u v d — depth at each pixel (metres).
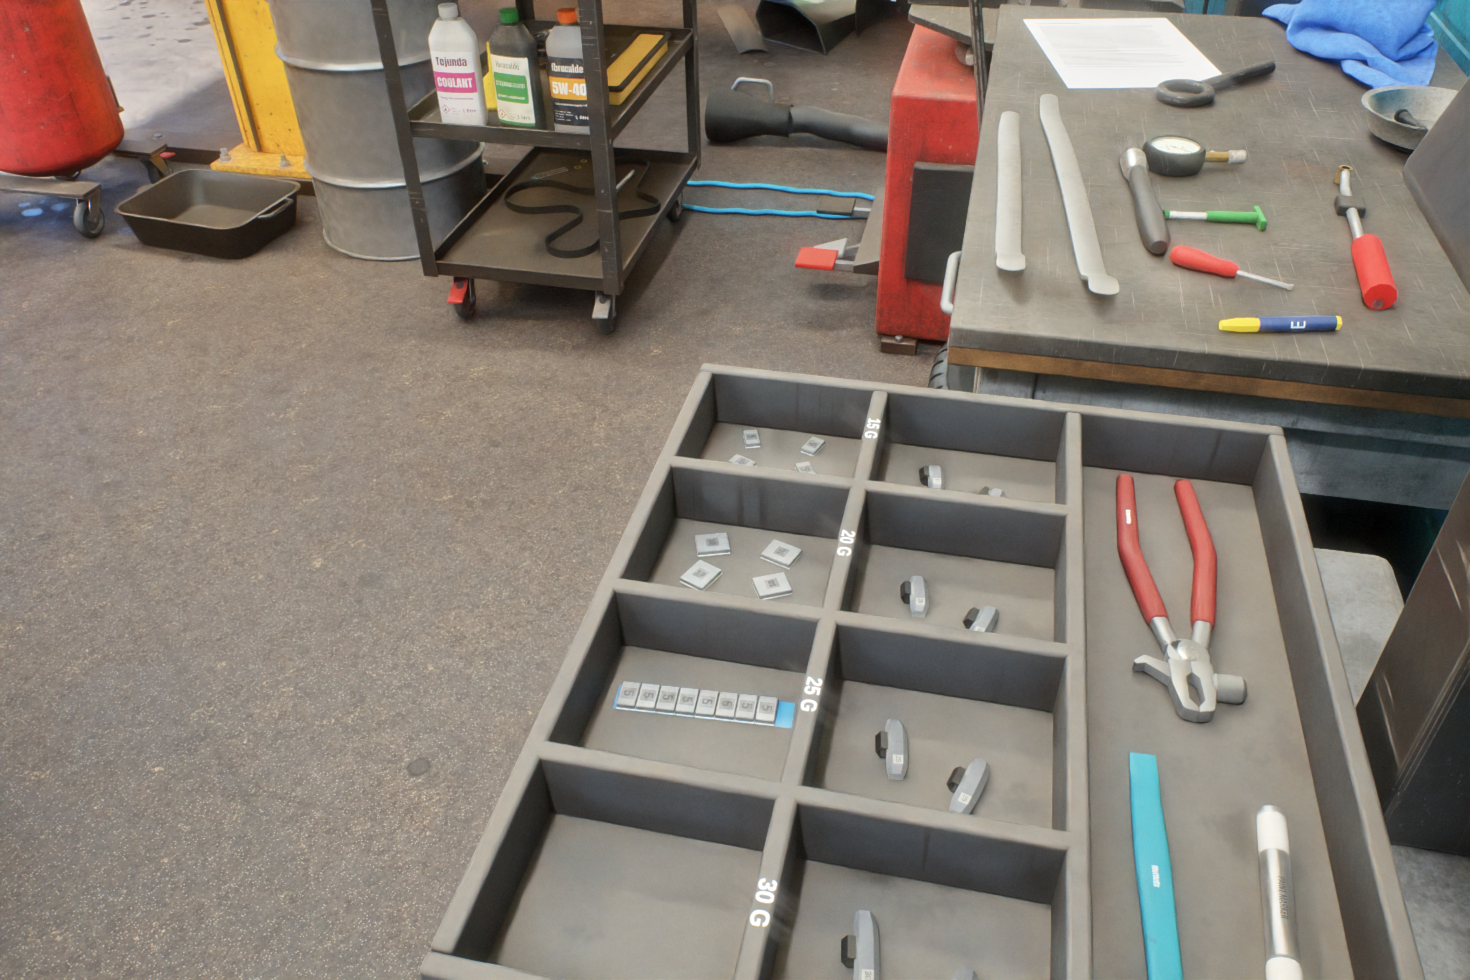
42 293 2.944
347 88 2.790
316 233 3.208
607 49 2.979
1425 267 1.063
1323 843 0.621
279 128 3.429
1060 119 1.351
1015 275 1.058
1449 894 0.620
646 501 0.780
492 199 3.021
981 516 0.781
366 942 1.514
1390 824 0.634
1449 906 0.615
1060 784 0.614
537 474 2.318
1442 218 0.588
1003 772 0.660
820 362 2.647
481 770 1.735
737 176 3.497
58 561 2.121
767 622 0.699
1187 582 0.785
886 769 0.661
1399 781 0.615
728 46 4.503
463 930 0.533
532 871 0.611
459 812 1.675
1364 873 0.561
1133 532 0.804
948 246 2.467
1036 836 0.567
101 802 1.695
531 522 2.198
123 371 2.642
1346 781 0.600
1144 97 1.426
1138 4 2.328
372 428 2.452
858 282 2.952
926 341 2.717
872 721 0.690
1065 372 0.991
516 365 2.648
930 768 0.662
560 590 2.047
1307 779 0.654
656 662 0.730
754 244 3.130
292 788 1.712
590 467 2.335
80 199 3.159
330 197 3.010
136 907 1.558
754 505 0.819
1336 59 1.526
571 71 2.417
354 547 2.145
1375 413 0.989
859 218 3.254
